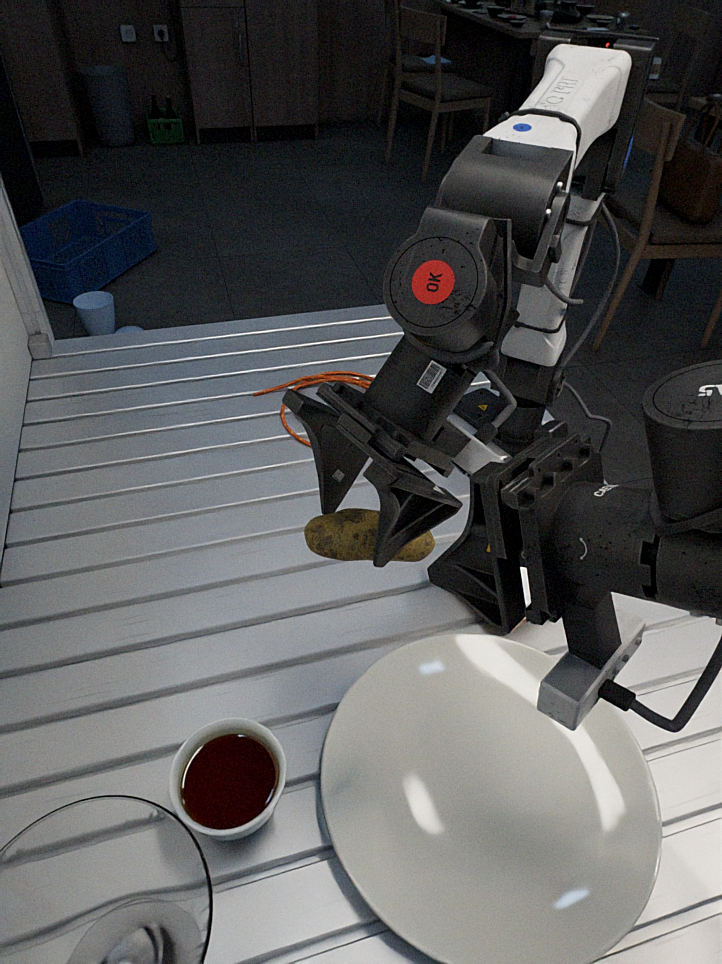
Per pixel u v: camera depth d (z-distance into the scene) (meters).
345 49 4.426
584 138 0.484
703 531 0.295
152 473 0.807
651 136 2.015
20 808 0.513
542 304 0.696
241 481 0.801
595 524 0.329
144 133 4.355
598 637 0.373
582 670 0.378
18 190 3.044
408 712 0.573
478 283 0.337
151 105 4.344
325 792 0.507
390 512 0.426
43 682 0.594
